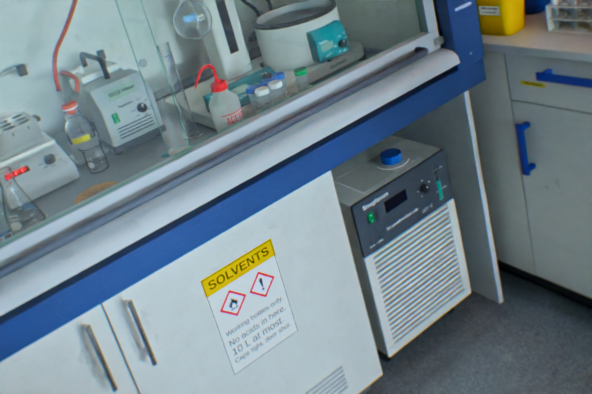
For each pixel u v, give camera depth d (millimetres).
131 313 1378
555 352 1937
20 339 1243
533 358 1938
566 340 1967
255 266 1583
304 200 1634
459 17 1742
